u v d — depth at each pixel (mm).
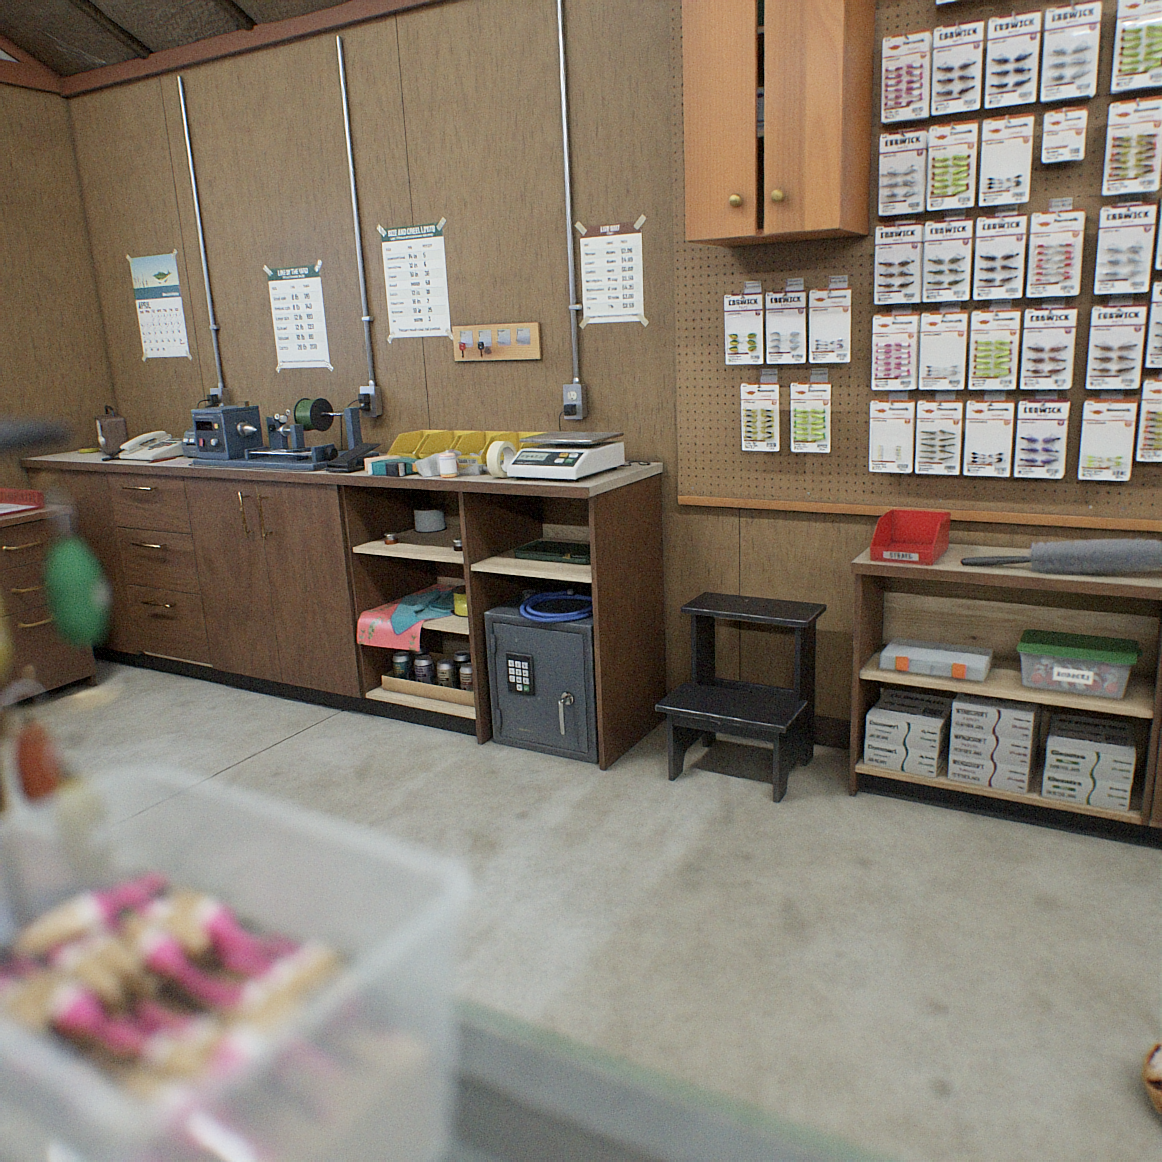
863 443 2804
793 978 2030
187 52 3699
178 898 581
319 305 3720
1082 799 2490
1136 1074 1735
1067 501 2575
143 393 4357
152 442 3984
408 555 3212
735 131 2479
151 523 3792
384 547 3304
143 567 3886
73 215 4207
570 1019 1939
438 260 3401
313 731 3413
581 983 2044
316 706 3643
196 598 3767
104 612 637
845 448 2833
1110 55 2292
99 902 549
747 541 3085
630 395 3162
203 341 4085
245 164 3732
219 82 3696
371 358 3641
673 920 2246
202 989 512
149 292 4174
